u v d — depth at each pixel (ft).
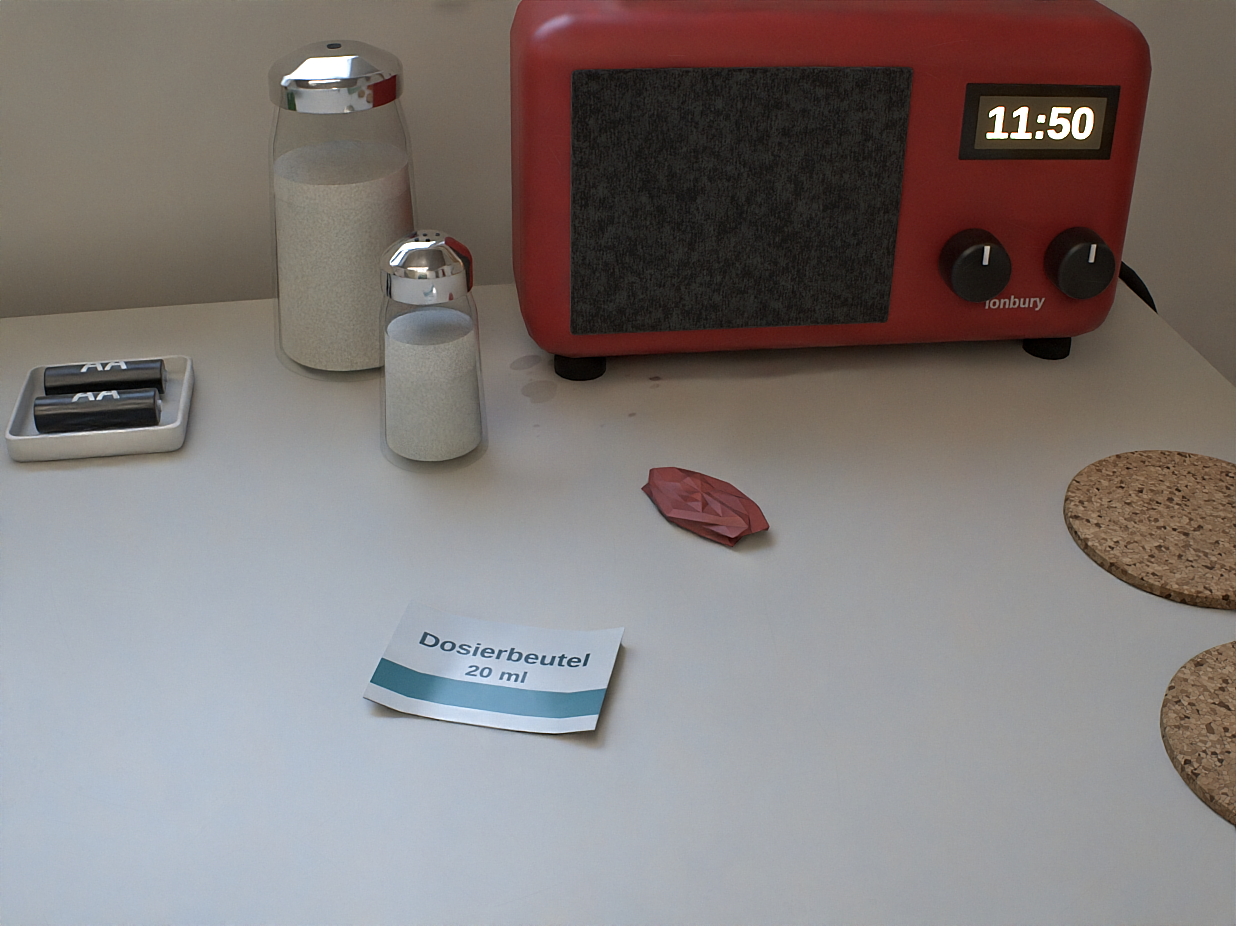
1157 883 1.250
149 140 2.212
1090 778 1.371
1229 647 1.515
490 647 1.535
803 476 1.843
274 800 1.331
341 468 1.838
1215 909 1.220
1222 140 2.529
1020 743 1.416
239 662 1.503
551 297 1.942
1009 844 1.297
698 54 1.803
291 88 1.852
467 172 2.331
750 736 1.425
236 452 1.866
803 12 1.842
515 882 1.254
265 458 1.855
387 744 1.403
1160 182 2.550
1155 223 2.590
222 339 2.143
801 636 1.563
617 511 1.767
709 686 1.490
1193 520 1.731
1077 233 1.962
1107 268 1.962
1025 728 1.436
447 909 1.224
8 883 1.220
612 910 1.228
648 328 1.966
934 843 1.299
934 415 1.984
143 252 2.299
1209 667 1.486
